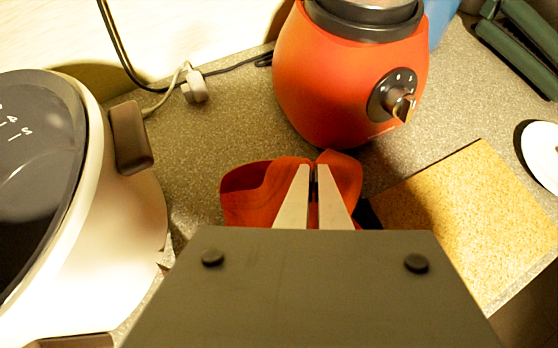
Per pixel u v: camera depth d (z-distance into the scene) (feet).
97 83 1.320
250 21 1.449
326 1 0.813
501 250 0.980
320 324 0.168
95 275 0.576
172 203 1.108
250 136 1.257
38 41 1.011
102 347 0.694
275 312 0.179
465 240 1.005
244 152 1.217
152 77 1.457
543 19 1.227
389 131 1.188
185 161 1.199
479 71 1.466
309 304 0.184
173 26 1.276
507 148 1.218
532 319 3.207
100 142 0.598
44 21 0.964
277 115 1.311
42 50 1.050
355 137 1.093
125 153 0.645
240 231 0.273
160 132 1.276
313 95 0.974
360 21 0.798
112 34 1.081
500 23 1.434
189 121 1.303
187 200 1.113
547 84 1.284
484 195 1.092
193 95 1.297
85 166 0.557
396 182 1.141
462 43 1.585
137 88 1.466
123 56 1.276
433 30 1.369
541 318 3.202
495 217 1.045
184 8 1.226
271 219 0.789
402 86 0.938
